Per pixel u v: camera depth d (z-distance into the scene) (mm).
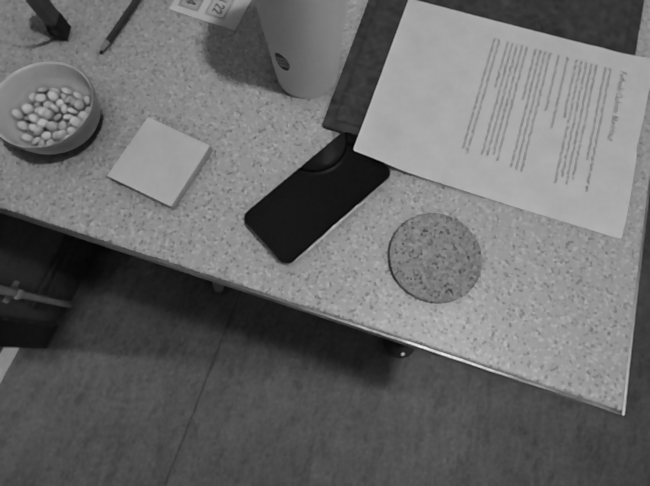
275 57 397
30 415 1047
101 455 1020
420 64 452
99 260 1159
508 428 1035
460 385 1063
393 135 427
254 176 421
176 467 1012
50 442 1029
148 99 446
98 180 420
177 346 1092
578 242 400
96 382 1068
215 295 1130
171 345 1093
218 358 1083
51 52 463
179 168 412
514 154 421
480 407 1048
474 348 372
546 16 470
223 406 1050
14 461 1018
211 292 1132
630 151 423
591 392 362
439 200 413
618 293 386
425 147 423
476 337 375
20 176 421
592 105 437
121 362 1081
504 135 428
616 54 455
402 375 1070
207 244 400
